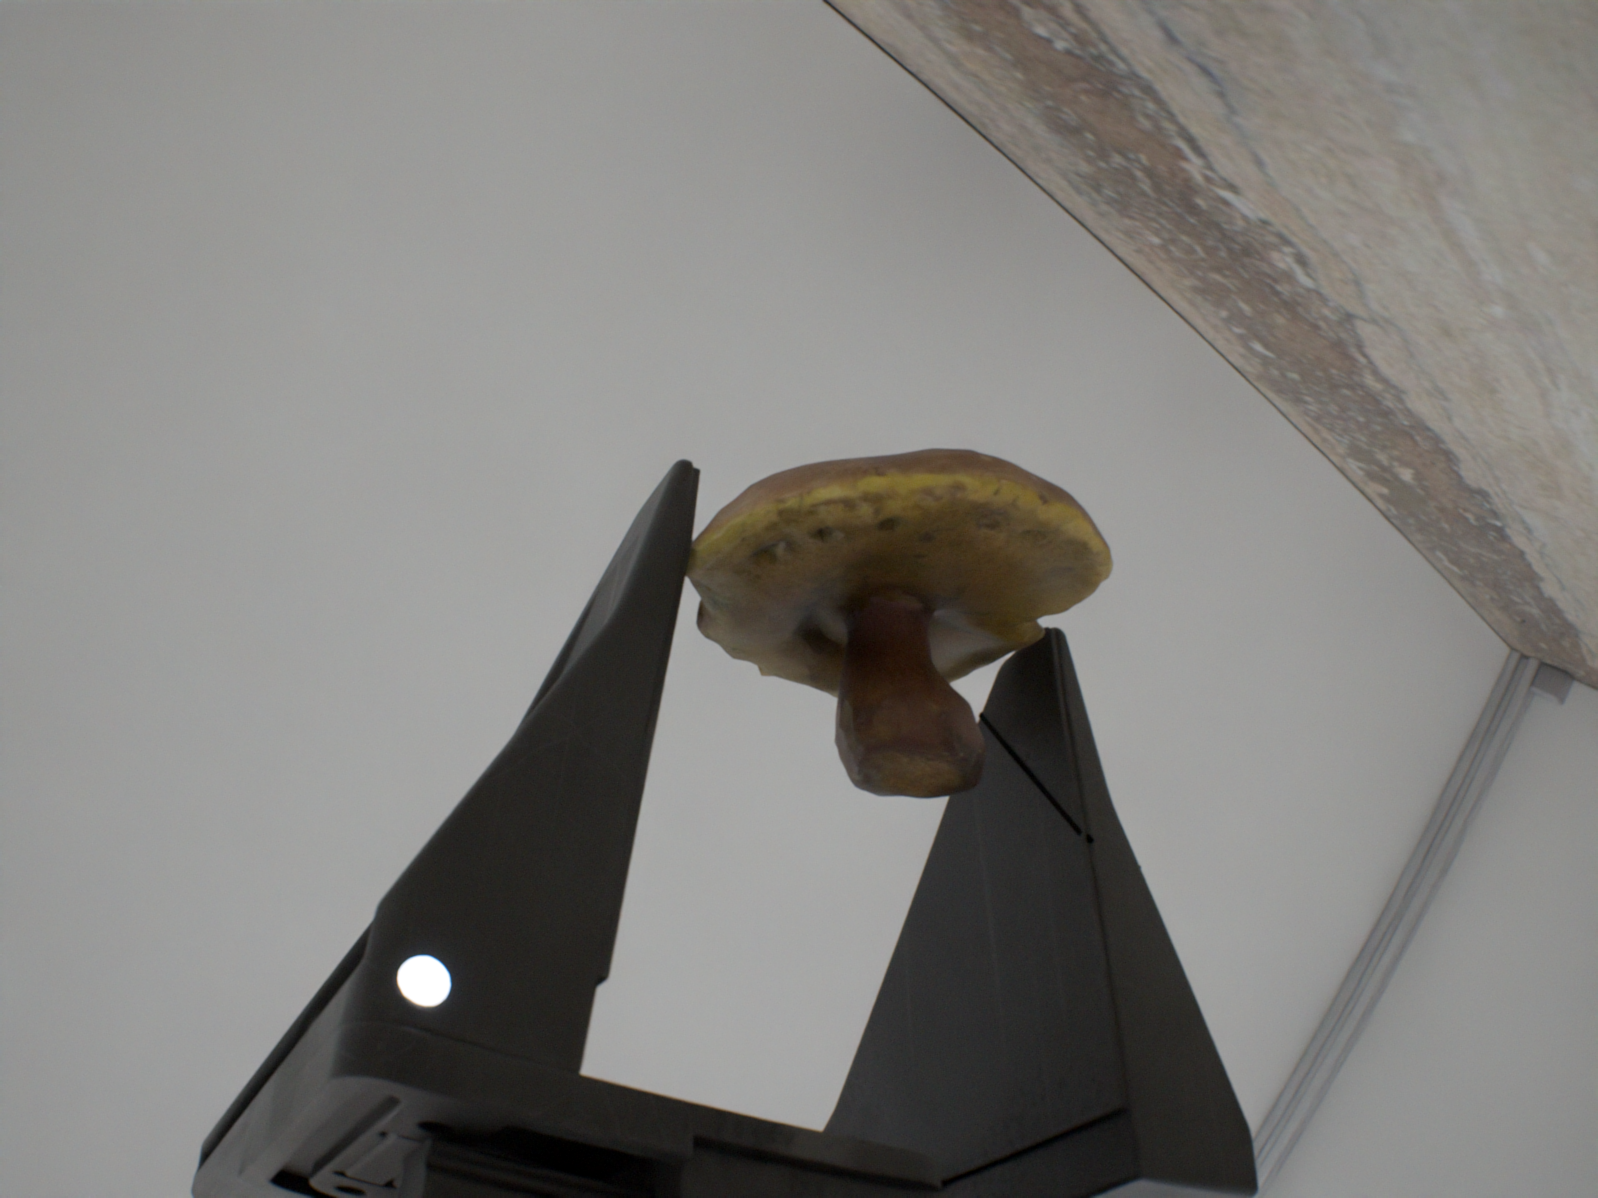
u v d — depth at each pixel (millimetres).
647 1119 108
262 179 236
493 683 306
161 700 257
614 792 127
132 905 266
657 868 359
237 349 244
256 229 238
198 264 234
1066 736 171
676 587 149
